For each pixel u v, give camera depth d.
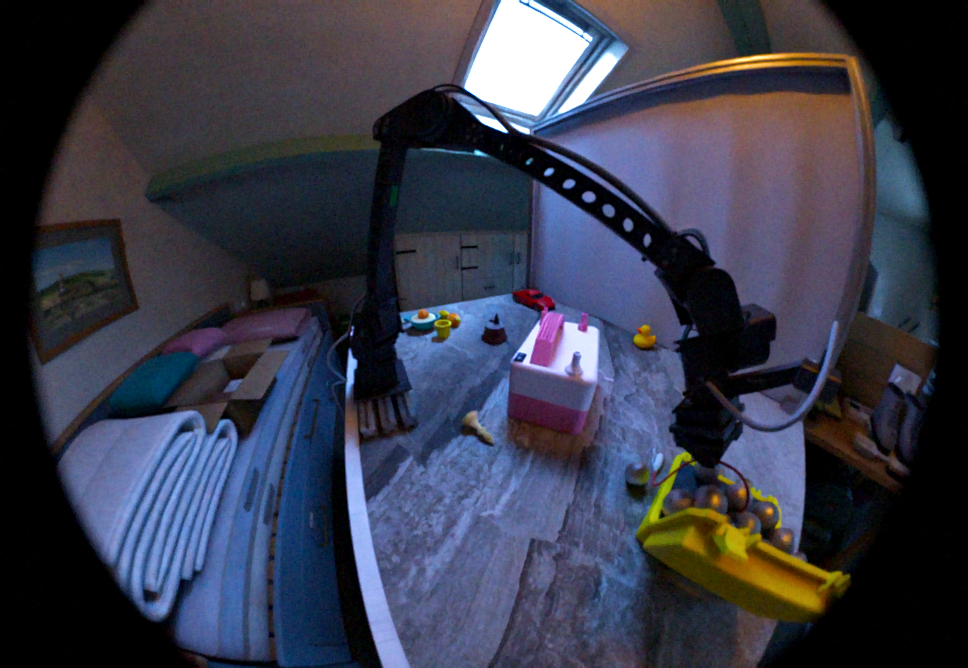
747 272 0.407
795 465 0.161
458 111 0.228
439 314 0.935
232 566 0.154
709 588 0.067
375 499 0.268
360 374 0.446
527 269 1.294
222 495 0.278
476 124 0.226
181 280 0.732
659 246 0.190
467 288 2.612
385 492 0.282
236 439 0.431
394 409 0.466
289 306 1.422
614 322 0.883
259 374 0.593
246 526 0.270
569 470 0.323
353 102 0.762
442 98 0.208
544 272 1.236
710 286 0.164
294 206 1.243
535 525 0.240
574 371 0.365
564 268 1.097
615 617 0.104
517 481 0.312
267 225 1.272
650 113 0.525
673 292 0.196
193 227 0.819
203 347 0.633
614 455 0.337
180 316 0.712
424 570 0.179
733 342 0.174
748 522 0.098
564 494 0.282
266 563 0.250
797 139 0.176
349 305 2.779
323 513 0.616
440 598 0.147
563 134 0.891
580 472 0.316
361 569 0.166
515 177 1.704
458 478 0.319
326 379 1.289
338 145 0.890
